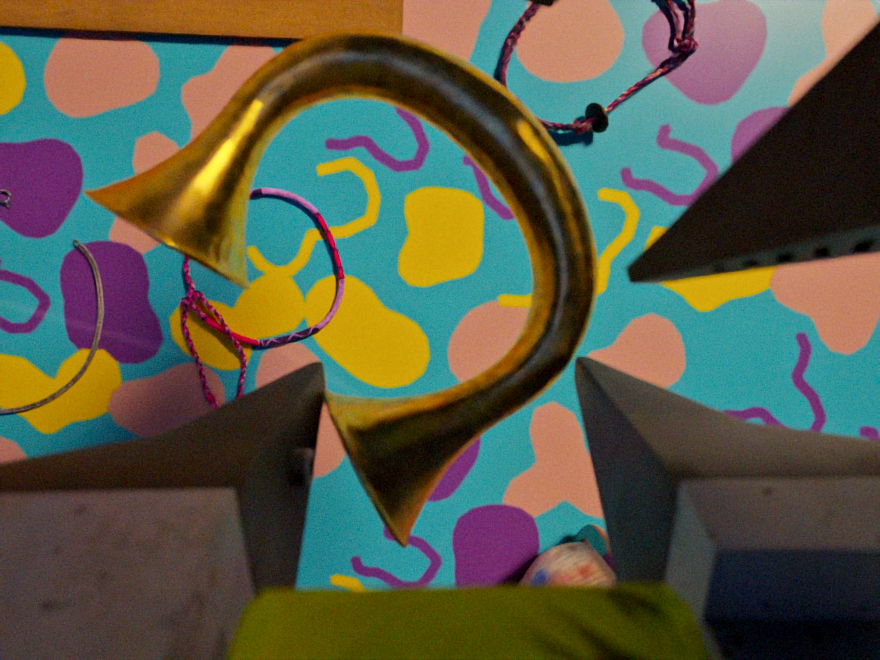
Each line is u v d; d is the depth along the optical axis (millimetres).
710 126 270
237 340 282
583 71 270
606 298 277
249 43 272
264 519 94
